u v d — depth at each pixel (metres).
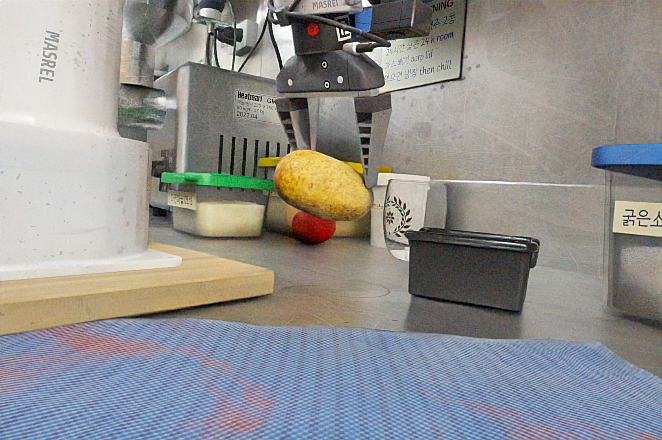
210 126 0.757
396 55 0.793
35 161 0.227
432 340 0.225
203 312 0.255
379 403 0.153
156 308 0.239
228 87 0.768
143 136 0.966
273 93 0.816
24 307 0.193
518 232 0.586
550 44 0.571
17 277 0.223
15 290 0.202
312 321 0.254
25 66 0.244
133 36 0.743
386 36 0.449
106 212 0.257
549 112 0.570
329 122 0.959
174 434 0.125
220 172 0.772
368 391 0.161
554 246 0.547
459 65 0.682
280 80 0.453
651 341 0.259
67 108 0.256
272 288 0.301
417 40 0.753
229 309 0.265
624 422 0.148
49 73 0.249
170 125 0.759
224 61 1.432
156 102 0.772
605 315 0.317
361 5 0.400
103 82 0.273
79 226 0.246
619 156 0.301
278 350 0.198
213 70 0.758
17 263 0.225
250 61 1.278
